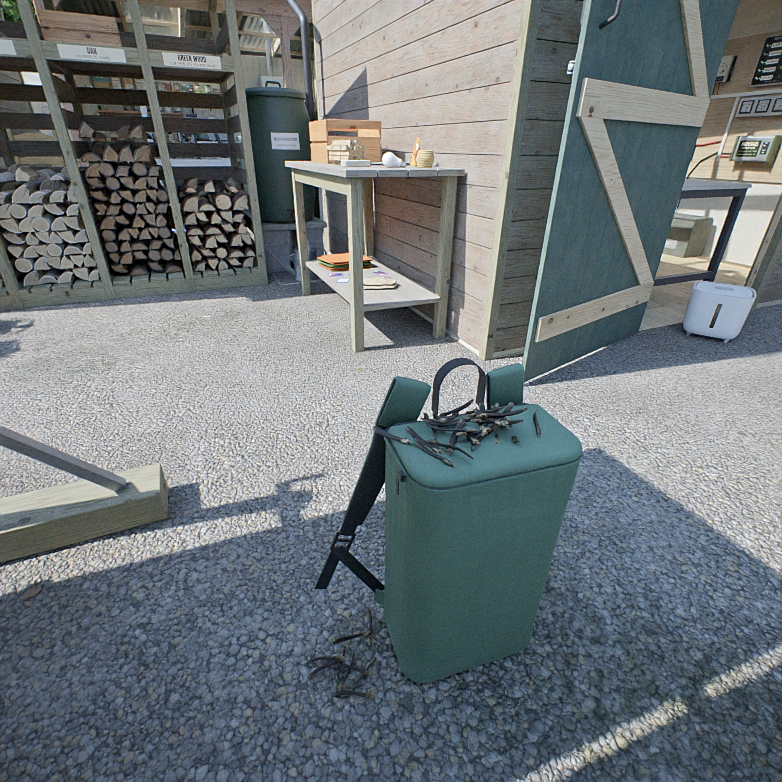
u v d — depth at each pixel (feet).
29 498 3.655
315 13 10.683
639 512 3.999
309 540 3.676
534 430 2.221
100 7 17.718
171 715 2.538
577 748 2.418
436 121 6.808
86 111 18.585
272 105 9.800
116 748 2.396
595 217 5.547
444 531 2.039
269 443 4.869
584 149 4.882
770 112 11.468
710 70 5.857
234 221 9.834
